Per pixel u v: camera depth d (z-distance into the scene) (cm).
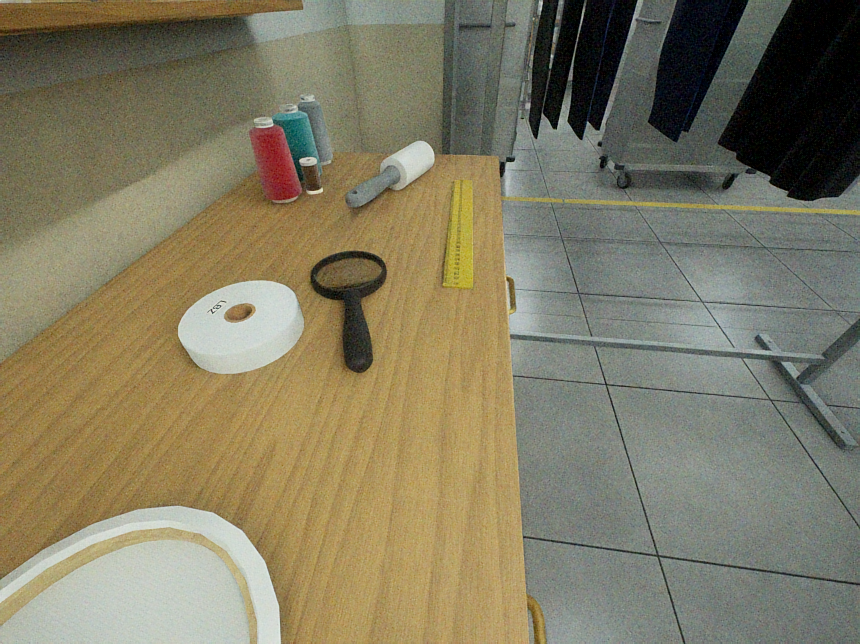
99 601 19.2
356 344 30.9
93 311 37.6
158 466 24.9
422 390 29.4
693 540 102.2
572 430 128.6
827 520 105.5
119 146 42.9
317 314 36.7
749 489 112.4
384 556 20.7
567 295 186.3
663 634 87.4
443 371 30.8
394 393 29.2
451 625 18.4
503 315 36.1
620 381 144.5
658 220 246.0
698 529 104.3
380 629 18.3
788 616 89.5
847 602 91.4
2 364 32.2
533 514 108.0
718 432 127.1
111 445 26.2
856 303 178.0
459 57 250.2
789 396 137.9
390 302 37.9
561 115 463.9
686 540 102.3
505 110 267.5
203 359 29.9
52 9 25.7
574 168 322.0
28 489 23.9
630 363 151.4
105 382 30.5
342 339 33.9
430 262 43.5
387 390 29.4
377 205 55.8
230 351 29.4
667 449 122.7
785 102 90.4
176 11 35.9
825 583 94.3
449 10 104.5
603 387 142.4
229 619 18.6
